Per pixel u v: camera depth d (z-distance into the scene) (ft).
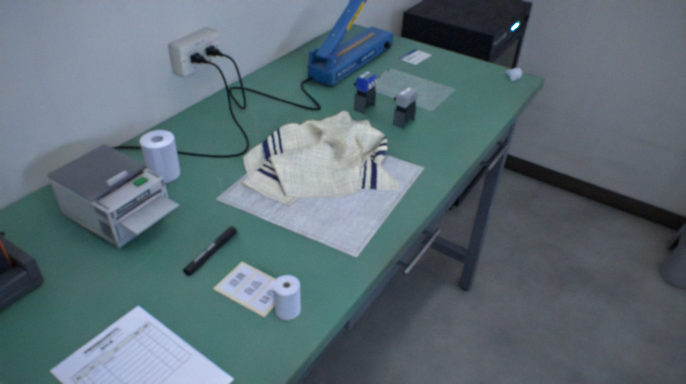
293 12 5.144
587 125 7.594
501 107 4.545
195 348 2.645
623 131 7.360
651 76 6.822
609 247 7.336
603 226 7.662
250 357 2.616
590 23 6.904
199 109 4.373
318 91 4.662
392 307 6.434
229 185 3.631
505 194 8.154
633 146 7.388
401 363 5.849
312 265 3.093
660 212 7.624
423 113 4.431
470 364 5.865
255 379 2.526
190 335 2.702
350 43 5.046
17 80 3.208
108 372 2.529
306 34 5.450
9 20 3.046
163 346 2.647
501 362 5.896
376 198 3.566
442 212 4.228
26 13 3.109
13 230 3.239
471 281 6.543
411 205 3.528
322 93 4.637
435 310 6.418
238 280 2.984
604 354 6.015
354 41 5.084
